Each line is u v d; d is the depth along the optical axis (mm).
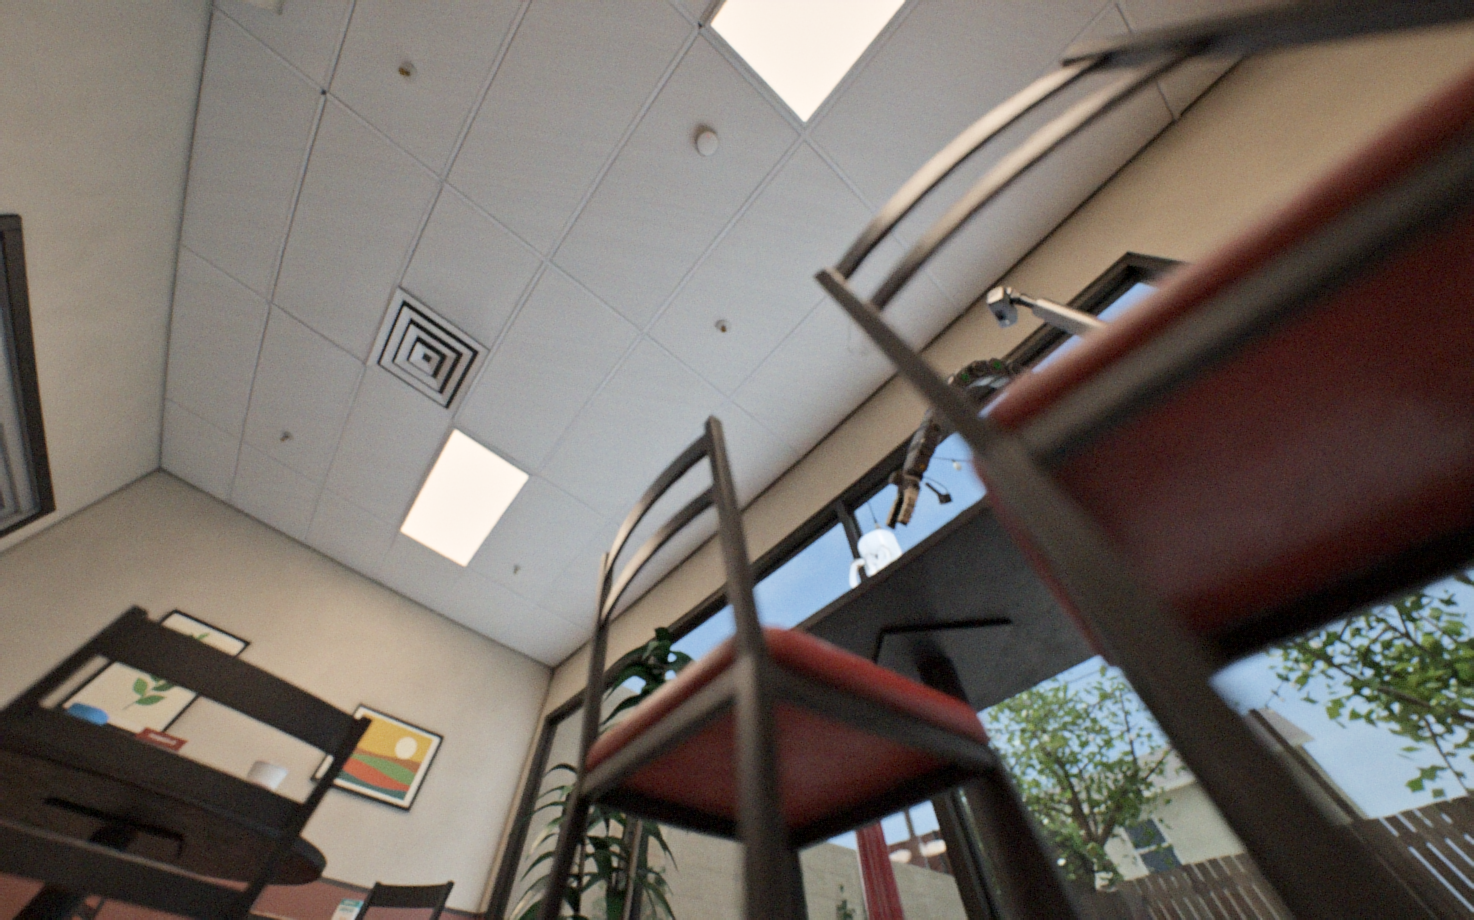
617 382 2493
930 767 485
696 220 2035
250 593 2857
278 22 1624
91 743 461
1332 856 85
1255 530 280
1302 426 235
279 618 2883
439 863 2595
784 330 2308
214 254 2132
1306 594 316
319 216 2035
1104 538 287
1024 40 1604
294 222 2049
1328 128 1173
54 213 1557
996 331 1939
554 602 3535
